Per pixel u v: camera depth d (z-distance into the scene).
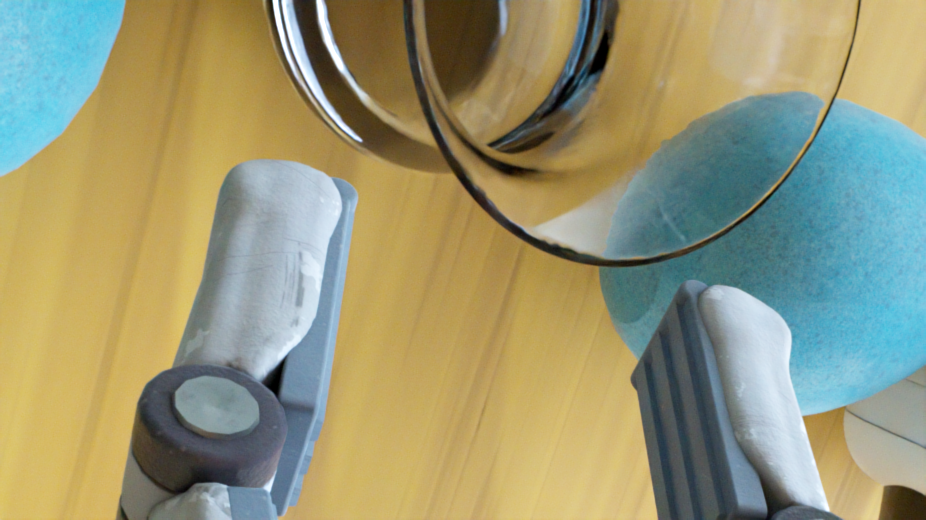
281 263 0.120
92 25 0.168
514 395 0.264
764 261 0.215
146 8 0.212
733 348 0.136
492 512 0.273
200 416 0.103
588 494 0.281
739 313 0.140
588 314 0.265
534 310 0.259
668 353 0.144
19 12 0.156
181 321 0.231
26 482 0.231
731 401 0.131
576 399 0.271
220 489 0.101
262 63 0.221
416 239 0.244
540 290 0.258
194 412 0.103
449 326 0.253
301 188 0.128
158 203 0.223
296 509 0.254
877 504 0.317
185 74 0.217
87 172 0.217
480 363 0.259
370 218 0.239
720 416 0.129
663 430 0.142
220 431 0.103
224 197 0.127
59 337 0.224
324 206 0.128
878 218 0.217
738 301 0.142
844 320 0.219
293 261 0.121
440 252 0.247
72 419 0.230
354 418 0.252
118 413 0.233
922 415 0.265
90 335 0.226
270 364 0.112
